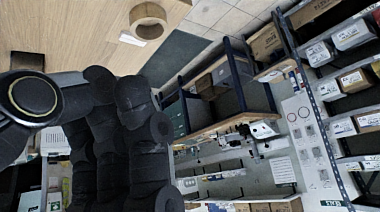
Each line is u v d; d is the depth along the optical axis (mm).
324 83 1507
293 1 1769
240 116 1828
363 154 1565
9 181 6348
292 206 1807
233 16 1846
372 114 1276
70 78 112
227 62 2141
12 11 487
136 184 105
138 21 520
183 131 2578
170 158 116
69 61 703
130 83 113
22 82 87
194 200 2990
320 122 1489
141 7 521
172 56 2283
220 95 2877
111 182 119
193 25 1871
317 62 1566
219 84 2344
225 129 2230
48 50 628
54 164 5044
